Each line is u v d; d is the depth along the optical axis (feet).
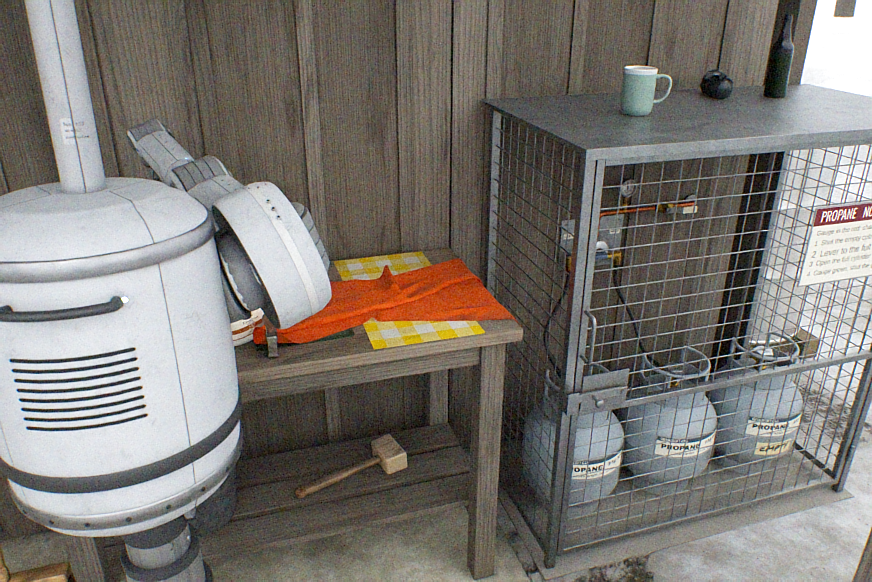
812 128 5.261
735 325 8.499
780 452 7.384
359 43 5.835
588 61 6.525
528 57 6.332
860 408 6.938
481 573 6.354
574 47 6.403
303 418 7.173
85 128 2.792
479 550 6.222
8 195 2.834
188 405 2.875
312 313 3.333
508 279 7.243
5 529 6.658
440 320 5.360
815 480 7.295
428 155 6.424
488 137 6.507
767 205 7.881
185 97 5.594
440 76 6.158
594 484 6.699
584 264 5.176
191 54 5.480
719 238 7.883
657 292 7.928
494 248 6.904
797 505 7.234
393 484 6.406
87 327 2.549
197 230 2.823
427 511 6.114
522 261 7.205
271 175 6.060
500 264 7.139
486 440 5.717
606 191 7.169
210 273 2.943
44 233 2.491
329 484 6.313
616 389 5.721
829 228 5.782
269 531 5.846
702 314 8.279
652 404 7.016
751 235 8.031
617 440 6.730
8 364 2.577
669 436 6.877
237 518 6.030
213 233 2.986
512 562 6.562
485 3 6.016
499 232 6.651
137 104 5.507
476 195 6.739
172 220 2.751
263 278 3.037
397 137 6.265
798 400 7.320
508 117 6.007
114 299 2.533
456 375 7.541
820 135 5.144
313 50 5.724
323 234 6.402
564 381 5.597
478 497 5.952
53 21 2.618
